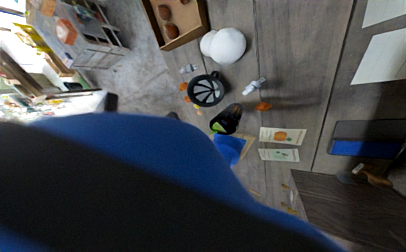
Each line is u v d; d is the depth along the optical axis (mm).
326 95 250
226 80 324
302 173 379
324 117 280
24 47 2460
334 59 215
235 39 212
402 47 178
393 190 280
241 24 242
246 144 411
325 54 216
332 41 204
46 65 2519
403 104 212
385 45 183
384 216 239
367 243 208
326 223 248
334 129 277
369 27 181
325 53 216
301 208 294
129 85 1687
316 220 257
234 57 239
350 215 252
